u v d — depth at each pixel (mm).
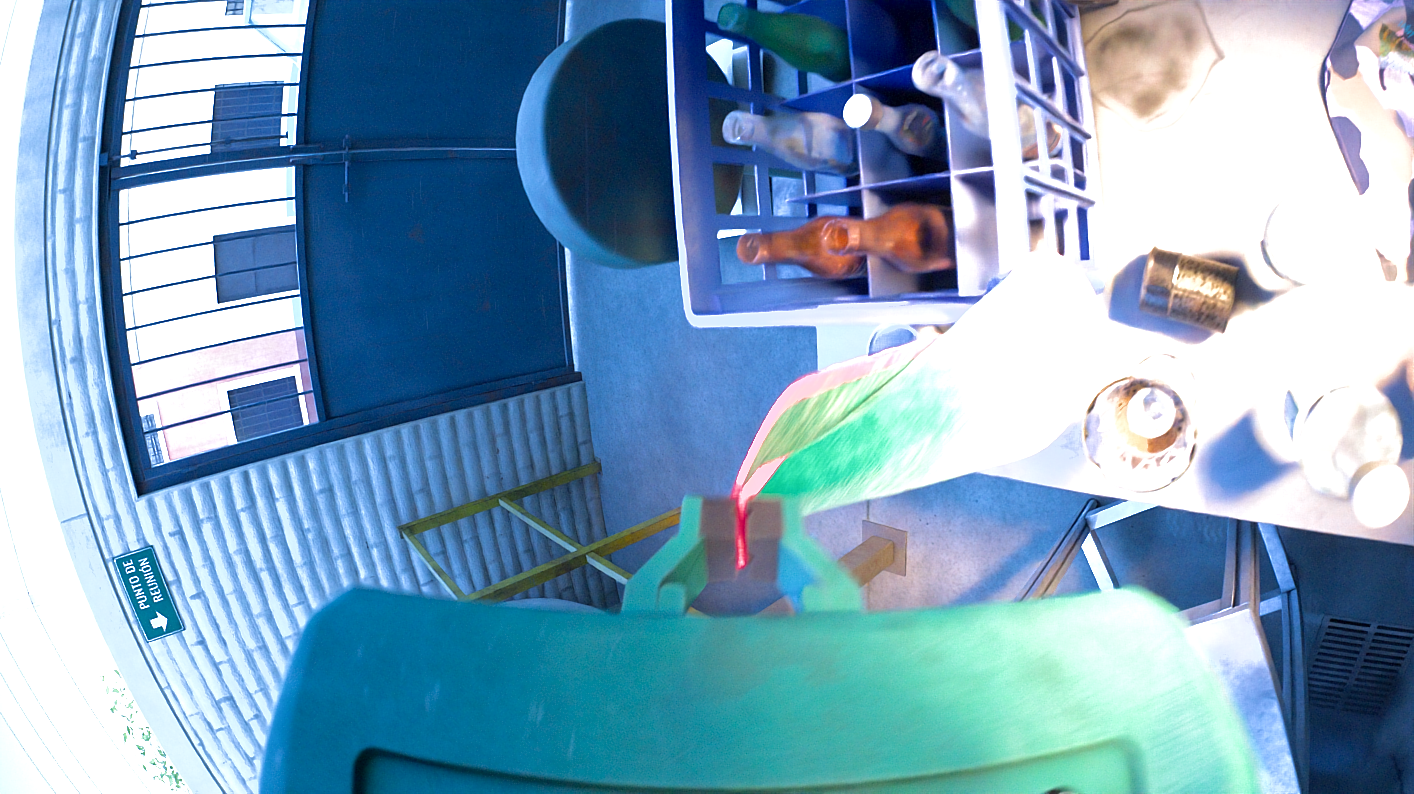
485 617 102
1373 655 1019
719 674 102
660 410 2386
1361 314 402
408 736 76
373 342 1885
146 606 1032
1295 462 461
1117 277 536
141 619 1004
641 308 2334
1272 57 398
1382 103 344
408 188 1908
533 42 2214
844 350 743
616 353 2502
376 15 1595
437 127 1953
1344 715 1065
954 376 224
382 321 1907
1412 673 944
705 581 151
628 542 2039
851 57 504
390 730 76
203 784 1072
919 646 112
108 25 639
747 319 454
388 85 1731
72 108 621
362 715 76
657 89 622
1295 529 1127
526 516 2163
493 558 2367
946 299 433
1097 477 586
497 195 2246
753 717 95
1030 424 292
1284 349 453
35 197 568
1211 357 497
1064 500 1474
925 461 219
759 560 151
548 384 2575
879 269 554
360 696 79
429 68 1855
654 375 2364
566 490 2676
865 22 517
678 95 458
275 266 1502
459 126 2033
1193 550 1289
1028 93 361
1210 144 455
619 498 2736
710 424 2215
